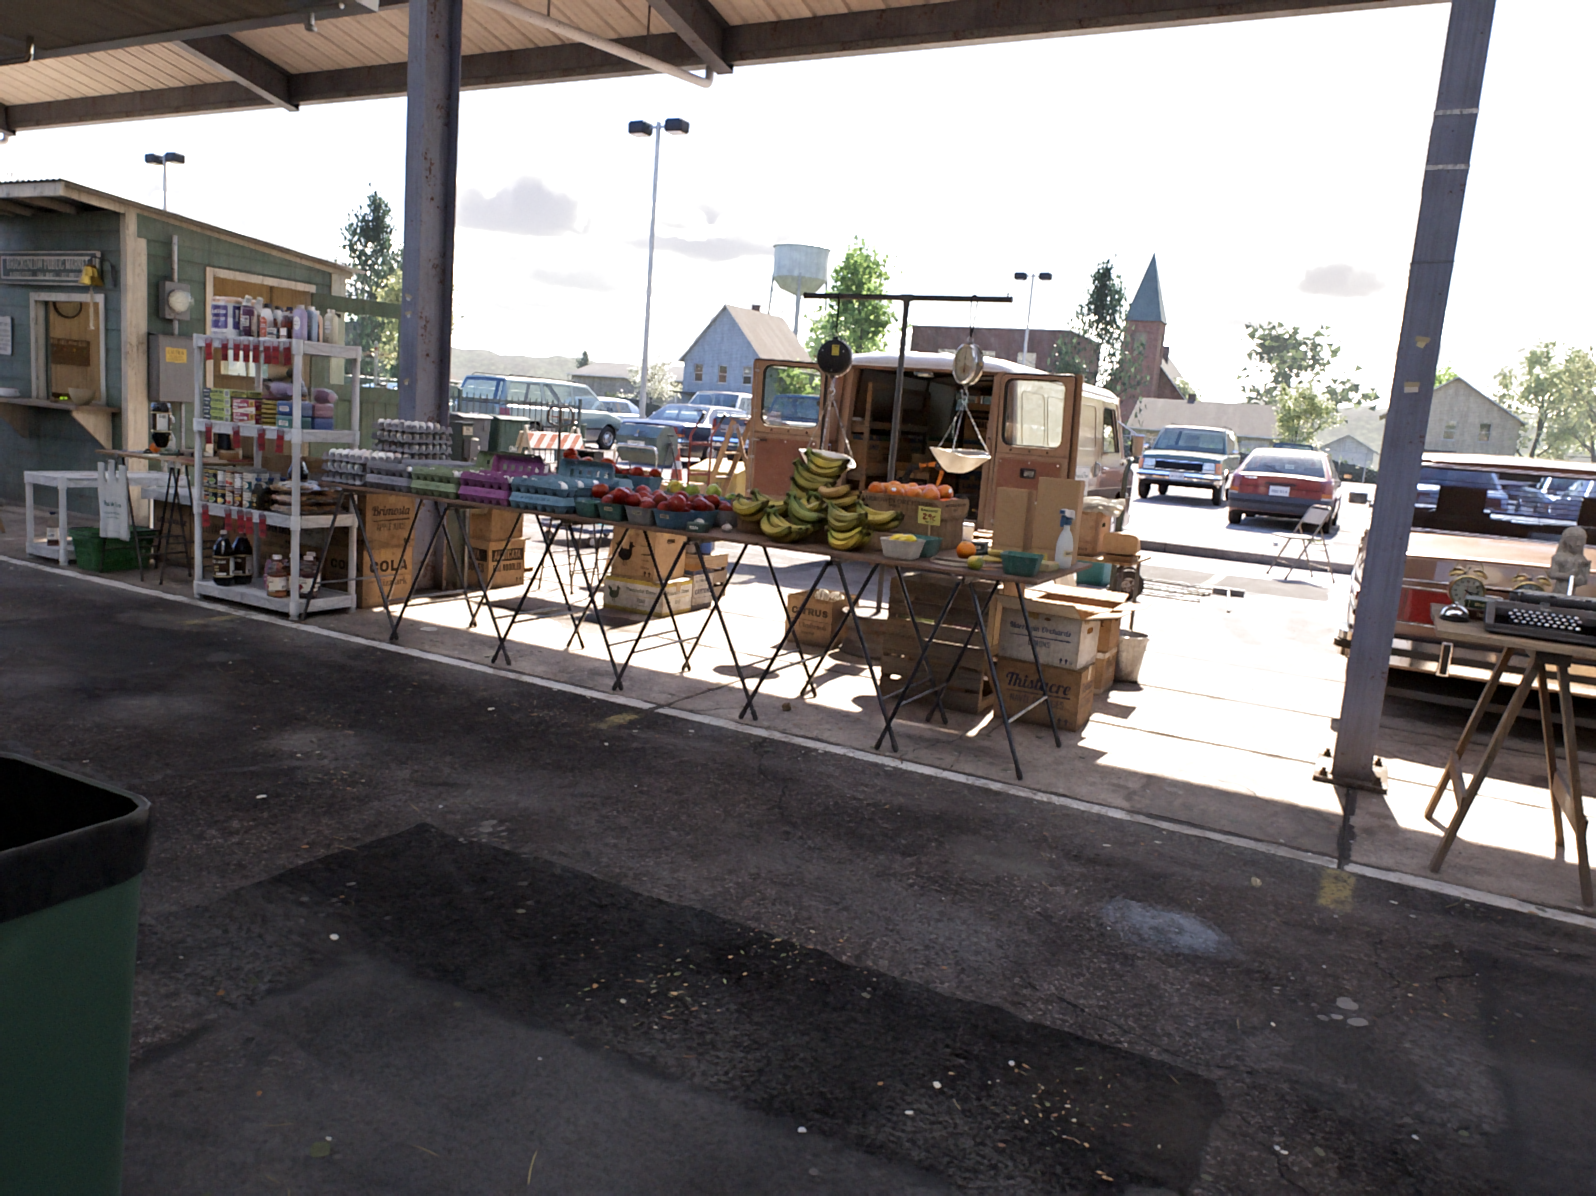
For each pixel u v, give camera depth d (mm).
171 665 4679
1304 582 11494
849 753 4194
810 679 4983
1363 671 4273
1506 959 2851
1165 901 3047
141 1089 1904
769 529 4439
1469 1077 2277
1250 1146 1991
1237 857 3426
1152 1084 2161
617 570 6778
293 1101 1904
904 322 5863
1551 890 3361
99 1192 1466
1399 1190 1902
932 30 8019
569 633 5988
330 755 3700
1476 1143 2054
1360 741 4300
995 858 3259
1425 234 4043
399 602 6440
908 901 2914
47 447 9133
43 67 12144
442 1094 1955
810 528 4442
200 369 5946
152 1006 2155
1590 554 5427
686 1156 1843
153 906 2558
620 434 16150
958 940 2712
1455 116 3967
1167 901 3048
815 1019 2300
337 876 2792
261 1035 2088
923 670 5028
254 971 2312
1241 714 5345
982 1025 2328
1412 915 3082
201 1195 1667
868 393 9699
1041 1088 2118
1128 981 2572
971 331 5704
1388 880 3340
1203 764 4429
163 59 11382
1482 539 5798
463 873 2868
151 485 7200
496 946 2499
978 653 4896
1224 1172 1913
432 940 2503
